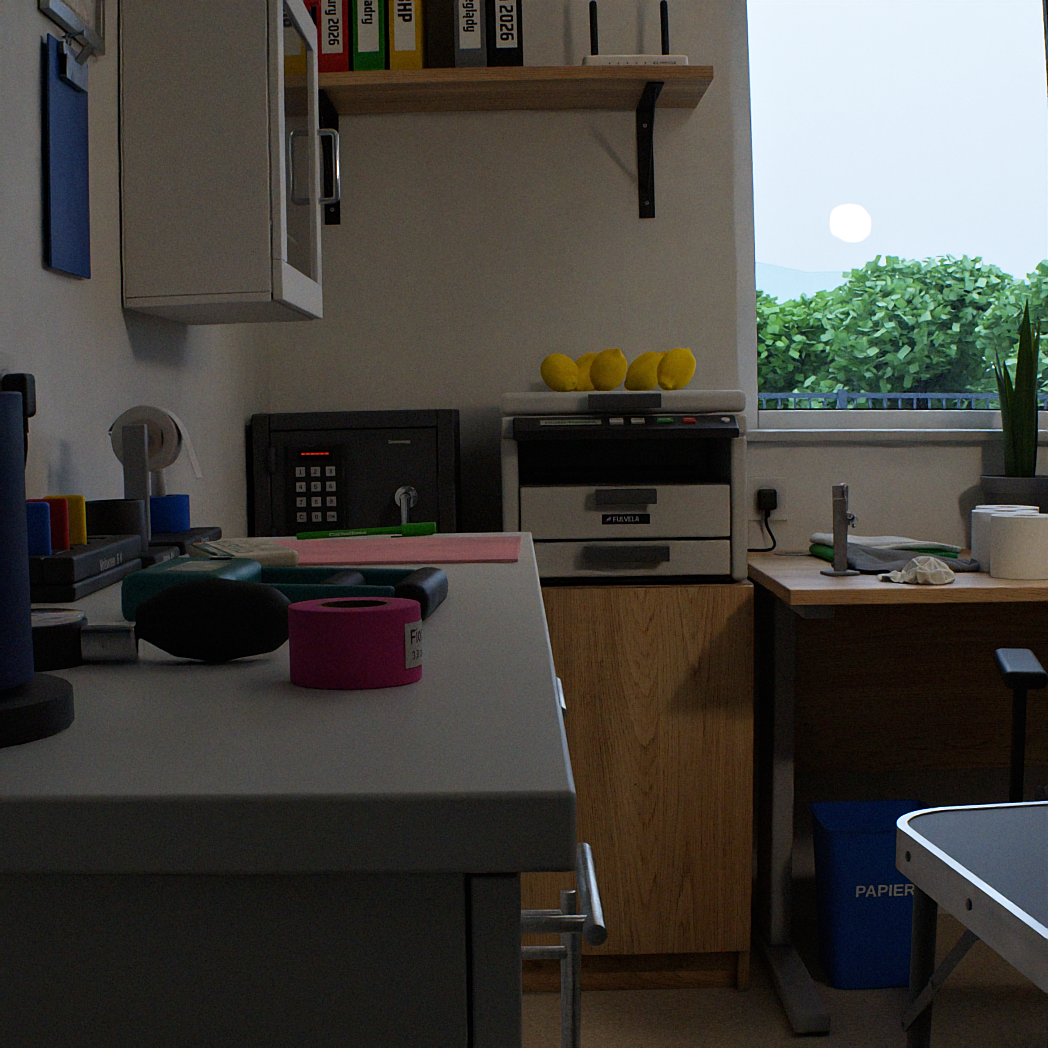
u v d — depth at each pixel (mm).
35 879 615
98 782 626
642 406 2800
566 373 2880
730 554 2864
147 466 1675
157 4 1958
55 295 1712
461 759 657
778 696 3019
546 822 600
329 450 2942
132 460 1670
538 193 3207
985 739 3155
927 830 1251
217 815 604
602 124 3184
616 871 2920
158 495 1827
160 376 2246
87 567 1298
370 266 3239
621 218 3208
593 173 3198
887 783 3338
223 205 1990
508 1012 617
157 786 618
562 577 2888
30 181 1610
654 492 2813
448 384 3265
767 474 3264
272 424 2948
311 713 766
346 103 3078
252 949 616
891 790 3339
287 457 2948
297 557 1481
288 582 1192
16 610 724
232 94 1971
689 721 2879
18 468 725
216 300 2006
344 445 2950
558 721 733
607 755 2893
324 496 2953
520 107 3159
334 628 824
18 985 621
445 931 612
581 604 2859
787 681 3014
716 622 2855
